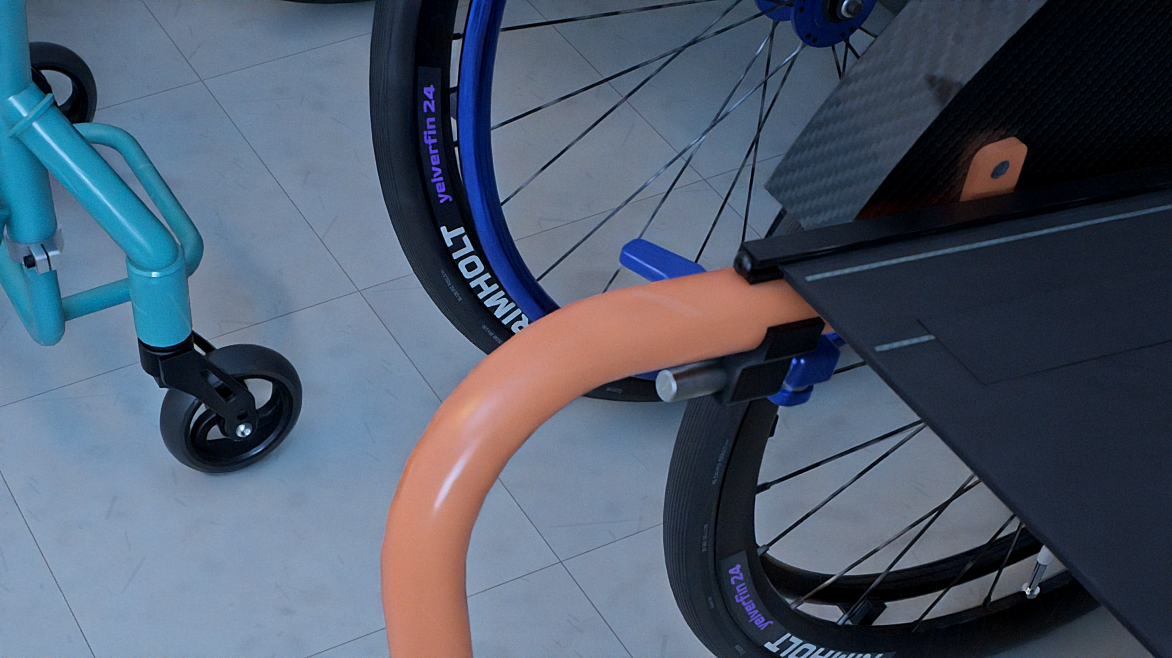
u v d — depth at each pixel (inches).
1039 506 23.08
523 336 25.20
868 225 26.70
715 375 27.31
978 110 26.75
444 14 38.79
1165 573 22.52
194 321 53.30
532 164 57.71
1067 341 25.63
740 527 34.77
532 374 24.93
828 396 50.96
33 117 40.93
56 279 45.65
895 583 43.05
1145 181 28.66
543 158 57.89
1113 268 27.13
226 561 47.45
